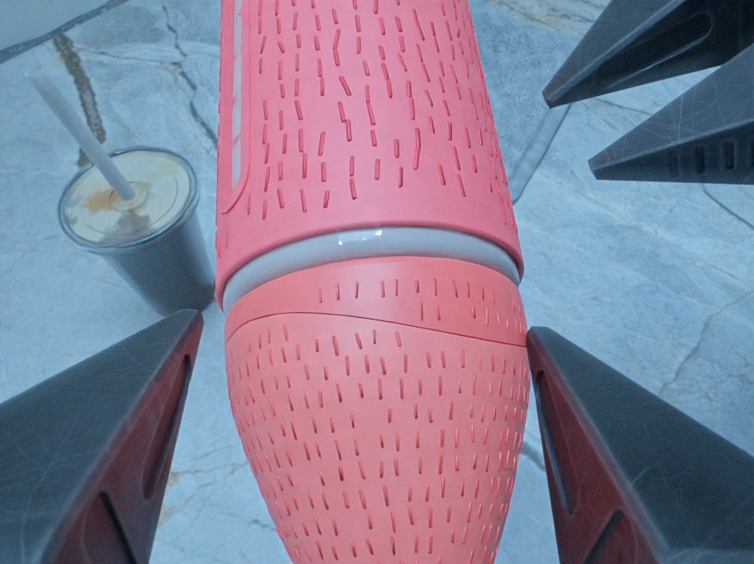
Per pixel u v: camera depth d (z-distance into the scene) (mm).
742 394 310
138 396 79
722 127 99
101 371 84
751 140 99
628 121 434
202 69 482
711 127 101
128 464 73
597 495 74
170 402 92
